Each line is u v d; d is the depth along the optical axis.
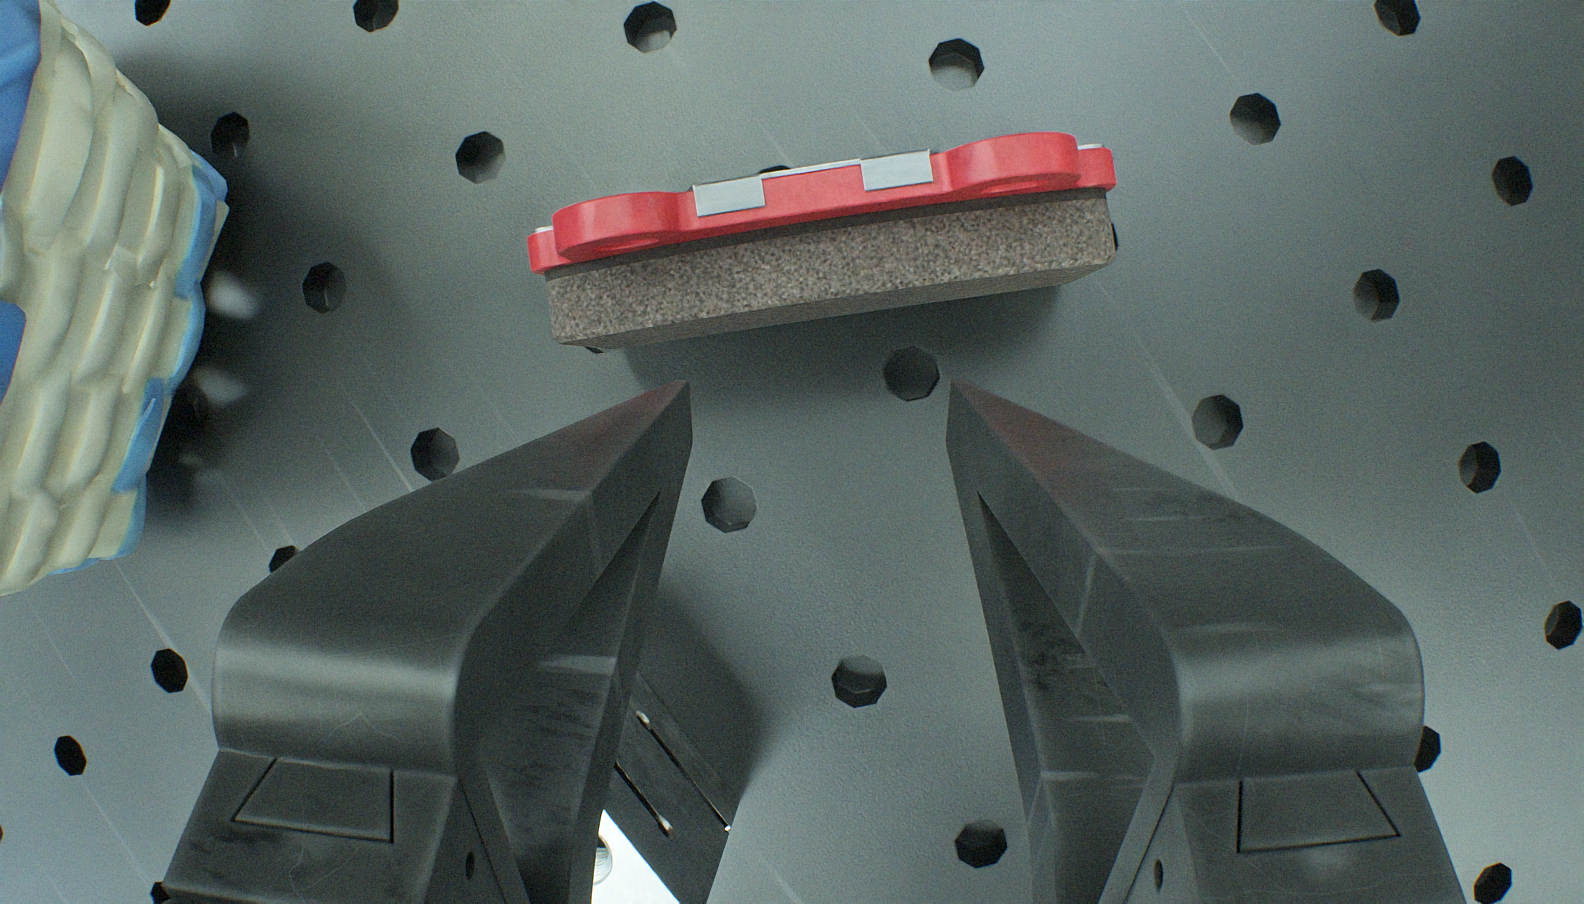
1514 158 0.233
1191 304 0.242
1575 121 0.229
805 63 0.248
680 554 0.255
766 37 0.249
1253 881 0.064
